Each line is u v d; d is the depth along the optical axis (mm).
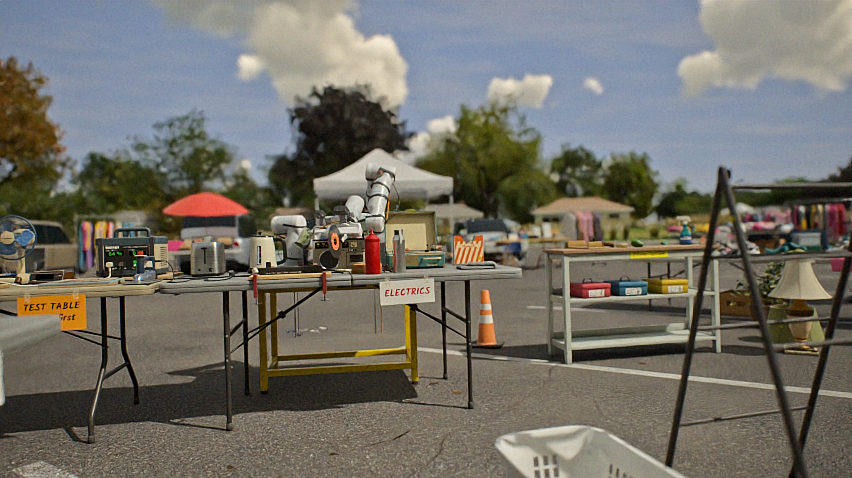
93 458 2377
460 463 2212
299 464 2249
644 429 2529
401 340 4876
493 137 34498
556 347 4386
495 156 34809
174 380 3690
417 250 3238
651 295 3945
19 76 33672
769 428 2495
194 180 35140
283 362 4136
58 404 3208
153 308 7858
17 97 31905
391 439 2497
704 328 1659
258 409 3000
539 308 6675
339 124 38119
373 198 3171
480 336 4505
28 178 37499
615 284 3980
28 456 2422
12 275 2902
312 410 2954
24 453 2458
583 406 2887
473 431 2568
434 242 3487
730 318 5532
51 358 4540
